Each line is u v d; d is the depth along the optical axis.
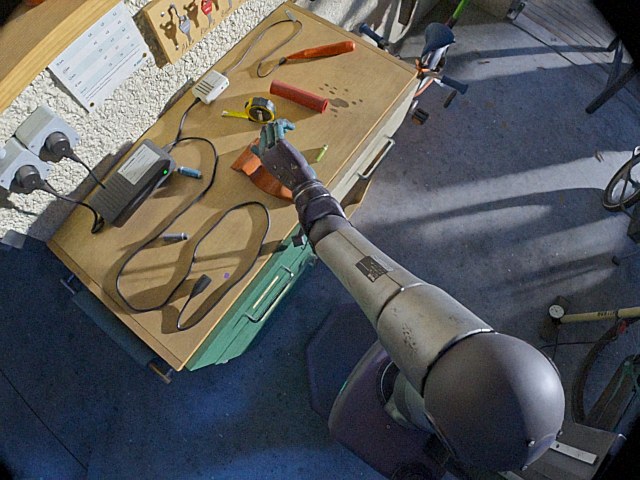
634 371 1.031
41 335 1.450
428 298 0.287
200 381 1.409
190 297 0.599
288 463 1.324
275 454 1.333
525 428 0.179
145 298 0.610
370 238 1.575
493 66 1.853
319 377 1.178
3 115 0.421
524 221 1.599
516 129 1.738
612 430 0.970
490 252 1.558
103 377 1.407
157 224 0.648
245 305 0.645
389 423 0.624
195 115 0.713
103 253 0.632
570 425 0.355
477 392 0.196
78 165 0.604
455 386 0.208
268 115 0.673
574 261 1.545
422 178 1.656
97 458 1.223
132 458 1.319
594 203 1.628
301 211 0.533
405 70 0.745
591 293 1.503
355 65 0.748
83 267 0.625
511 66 1.857
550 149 1.709
